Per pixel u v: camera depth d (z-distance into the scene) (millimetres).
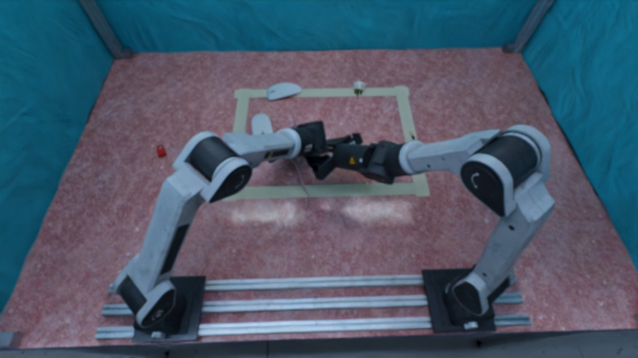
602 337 1415
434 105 1020
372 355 1373
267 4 1006
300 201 844
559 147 939
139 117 987
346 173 889
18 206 745
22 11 769
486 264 508
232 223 811
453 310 653
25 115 769
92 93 1007
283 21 1058
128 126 969
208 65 1108
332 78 1080
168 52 1140
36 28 807
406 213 828
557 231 805
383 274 748
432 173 890
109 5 999
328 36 1106
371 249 779
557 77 993
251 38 1103
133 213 823
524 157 385
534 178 410
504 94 1047
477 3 1027
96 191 855
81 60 963
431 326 674
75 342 673
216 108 1008
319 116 994
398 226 809
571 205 843
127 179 874
